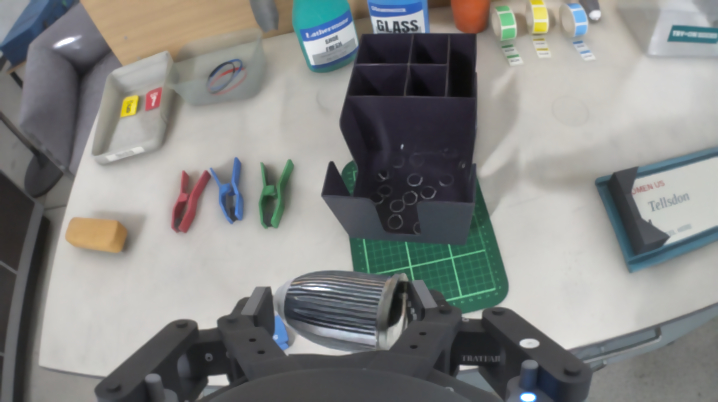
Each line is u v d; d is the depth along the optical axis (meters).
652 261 0.451
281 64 0.754
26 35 1.750
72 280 0.584
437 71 0.541
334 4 0.618
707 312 0.649
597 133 0.577
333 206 0.473
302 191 0.603
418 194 0.566
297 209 0.589
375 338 0.170
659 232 0.434
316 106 0.683
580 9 0.638
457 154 0.577
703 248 0.456
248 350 0.115
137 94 0.792
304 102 0.693
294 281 0.195
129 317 0.537
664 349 1.110
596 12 0.684
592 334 0.437
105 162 0.699
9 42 1.742
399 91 0.584
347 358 0.123
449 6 0.772
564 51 0.671
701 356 1.058
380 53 0.608
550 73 0.649
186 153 0.680
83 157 0.732
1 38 3.007
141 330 0.524
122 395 0.091
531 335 0.127
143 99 0.778
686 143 0.541
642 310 0.437
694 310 0.419
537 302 0.471
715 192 0.476
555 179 0.550
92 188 0.682
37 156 1.949
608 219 0.507
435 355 0.116
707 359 1.045
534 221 0.525
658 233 0.434
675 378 1.049
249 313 0.157
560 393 0.098
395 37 0.581
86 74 1.604
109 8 0.683
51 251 1.710
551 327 0.452
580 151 0.566
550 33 0.699
